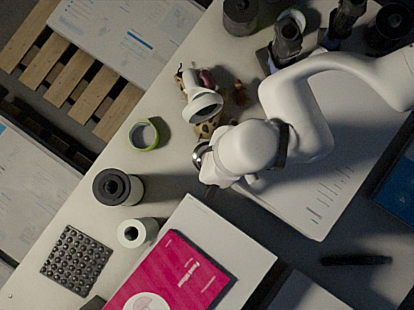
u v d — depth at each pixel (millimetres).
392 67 890
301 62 934
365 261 1452
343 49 1511
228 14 1391
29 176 2054
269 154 922
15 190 2052
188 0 2168
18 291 1486
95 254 1480
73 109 2265
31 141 2067
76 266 1482
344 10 1178
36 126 2263
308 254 1477
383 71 893
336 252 1476
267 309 1347
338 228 1480
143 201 1495
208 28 1522
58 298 1483
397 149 1490
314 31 1515
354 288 1469
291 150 932
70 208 1497
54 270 1482
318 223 1199
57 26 2165
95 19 2164
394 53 906
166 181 1497
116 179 1251
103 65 2274
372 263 1451
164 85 1514
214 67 1515
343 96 1216
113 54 2154
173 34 2154
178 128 1506
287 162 945
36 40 2300
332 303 1344
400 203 1411
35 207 2046
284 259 1477
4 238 2041
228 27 1456
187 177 1497
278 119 948
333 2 1520
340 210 1200
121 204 1347
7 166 2058
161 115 1509
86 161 2250
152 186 1497
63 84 2272
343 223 1480
